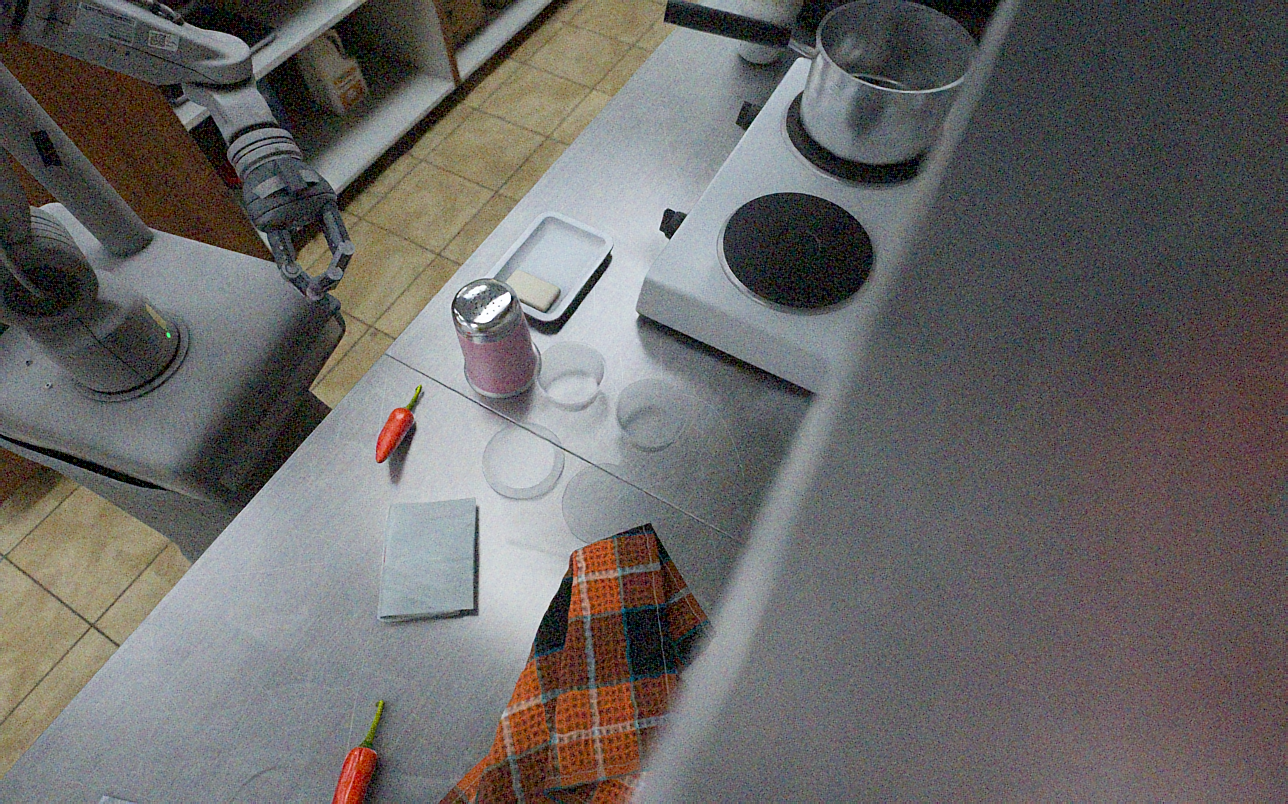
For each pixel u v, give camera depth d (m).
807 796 0.055
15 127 0.635
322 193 0.602
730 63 0.931
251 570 0.561
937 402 0.074
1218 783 0.055
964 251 0.086
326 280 0.599
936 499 0.068
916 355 0.077
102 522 1.510
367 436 0.626
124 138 1.346
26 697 1.322
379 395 0.650
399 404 0.645
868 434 0.072
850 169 0.696
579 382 0.658
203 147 2.028
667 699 0.489
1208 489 0.069
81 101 1.252
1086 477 0.069
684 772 0.056
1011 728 0.057
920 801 0.055
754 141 0.733
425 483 0.602
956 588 0.064
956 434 0.072
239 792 0.478
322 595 0.550
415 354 0.675
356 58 2.265
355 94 2.101
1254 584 0.064
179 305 0.750
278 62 1.612
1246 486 0.069
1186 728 0.057
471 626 0.537
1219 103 0.102
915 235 0.087
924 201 0.091
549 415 0.639
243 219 1.700
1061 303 0.081
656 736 0.483
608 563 0.539
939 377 0.076
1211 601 0.063
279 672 0.519
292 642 0.531
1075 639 0.061
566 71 2.389
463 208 2.030
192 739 0.495
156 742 0.494
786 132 0.736
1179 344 0.078
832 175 0.700
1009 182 0.093
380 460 0.573
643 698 0.493
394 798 0.476
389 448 0.586
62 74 1.207
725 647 0.061
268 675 0.518
